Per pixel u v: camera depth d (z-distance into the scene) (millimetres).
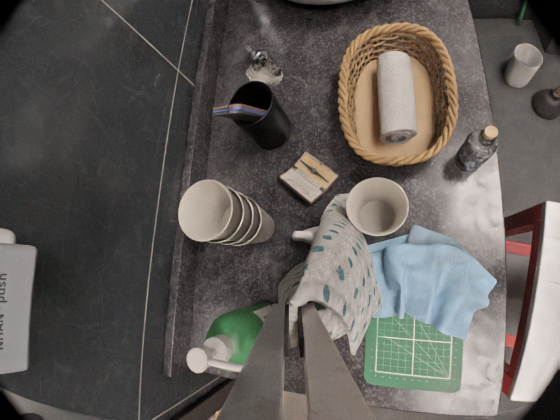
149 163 435
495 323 347
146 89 425
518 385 377
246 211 359
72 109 312
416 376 366
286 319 131
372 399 381
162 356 452
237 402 77
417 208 411
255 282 476
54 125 292
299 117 506
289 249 466
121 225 384
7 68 237
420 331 376
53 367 281
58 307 295
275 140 480
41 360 269
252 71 561
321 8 535
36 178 275
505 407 879
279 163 502
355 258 238
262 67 555
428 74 431
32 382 255
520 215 507
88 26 323
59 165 300
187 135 524
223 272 500
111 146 368
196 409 513
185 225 343
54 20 279
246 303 474
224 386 618
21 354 165
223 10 606
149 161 434
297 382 422
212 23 565
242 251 495
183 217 346
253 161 521
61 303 298
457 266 366
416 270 370
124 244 389
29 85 262
